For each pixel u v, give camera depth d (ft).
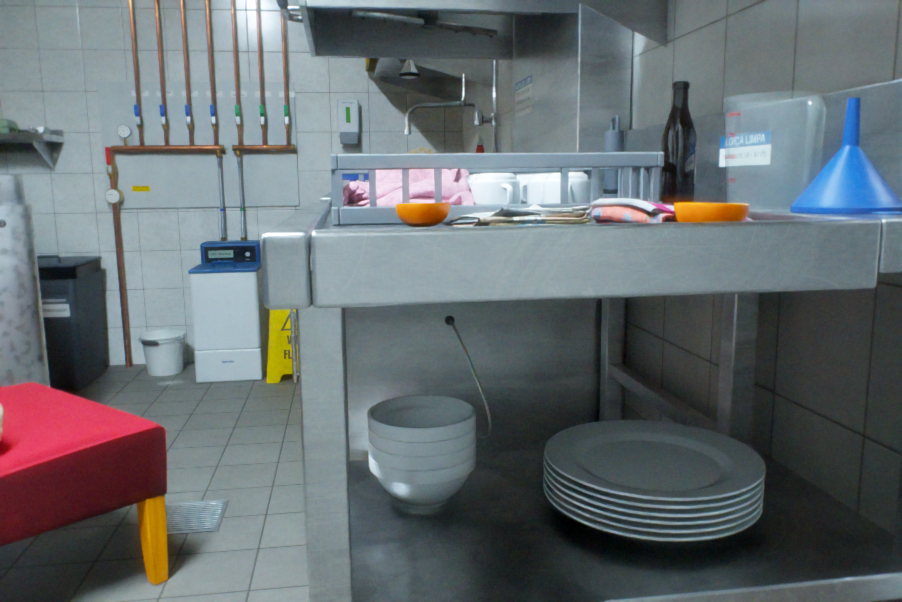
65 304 10.883
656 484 2.805
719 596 2.407
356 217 3.429
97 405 5.927
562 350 5.609
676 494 2.634
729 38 4.026
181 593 5.529
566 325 5.581
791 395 3.575
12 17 11.586
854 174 2.594
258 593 5.516
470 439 2.983
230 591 5.548
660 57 4.894
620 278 2.109
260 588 5.584
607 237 2.084
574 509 2.779
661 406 4.550
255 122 12.312
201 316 11.247
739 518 2.694
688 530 2.601
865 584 2.481
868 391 3.044
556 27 5.788
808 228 2.167
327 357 2.090
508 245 2.047
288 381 11.464
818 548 2.674
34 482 4.901
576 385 5.670
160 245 12.448
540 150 6.376
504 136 9.623
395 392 5.474
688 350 4.639
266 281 1.970
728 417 3.718
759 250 2.156
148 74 11.999
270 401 10.414
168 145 12.020
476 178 3.989
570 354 5.623
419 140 12.784
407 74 8.594
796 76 3.449
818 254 2.185
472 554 2.661
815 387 3.389
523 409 5.639
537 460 3.552
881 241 2.214
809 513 2.954
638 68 5.258
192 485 7.523
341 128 12.290
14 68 11.705
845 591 2.474
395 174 4.518
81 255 12.293
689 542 2.730
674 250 2.118
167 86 12.029
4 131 11.205
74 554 6.137
